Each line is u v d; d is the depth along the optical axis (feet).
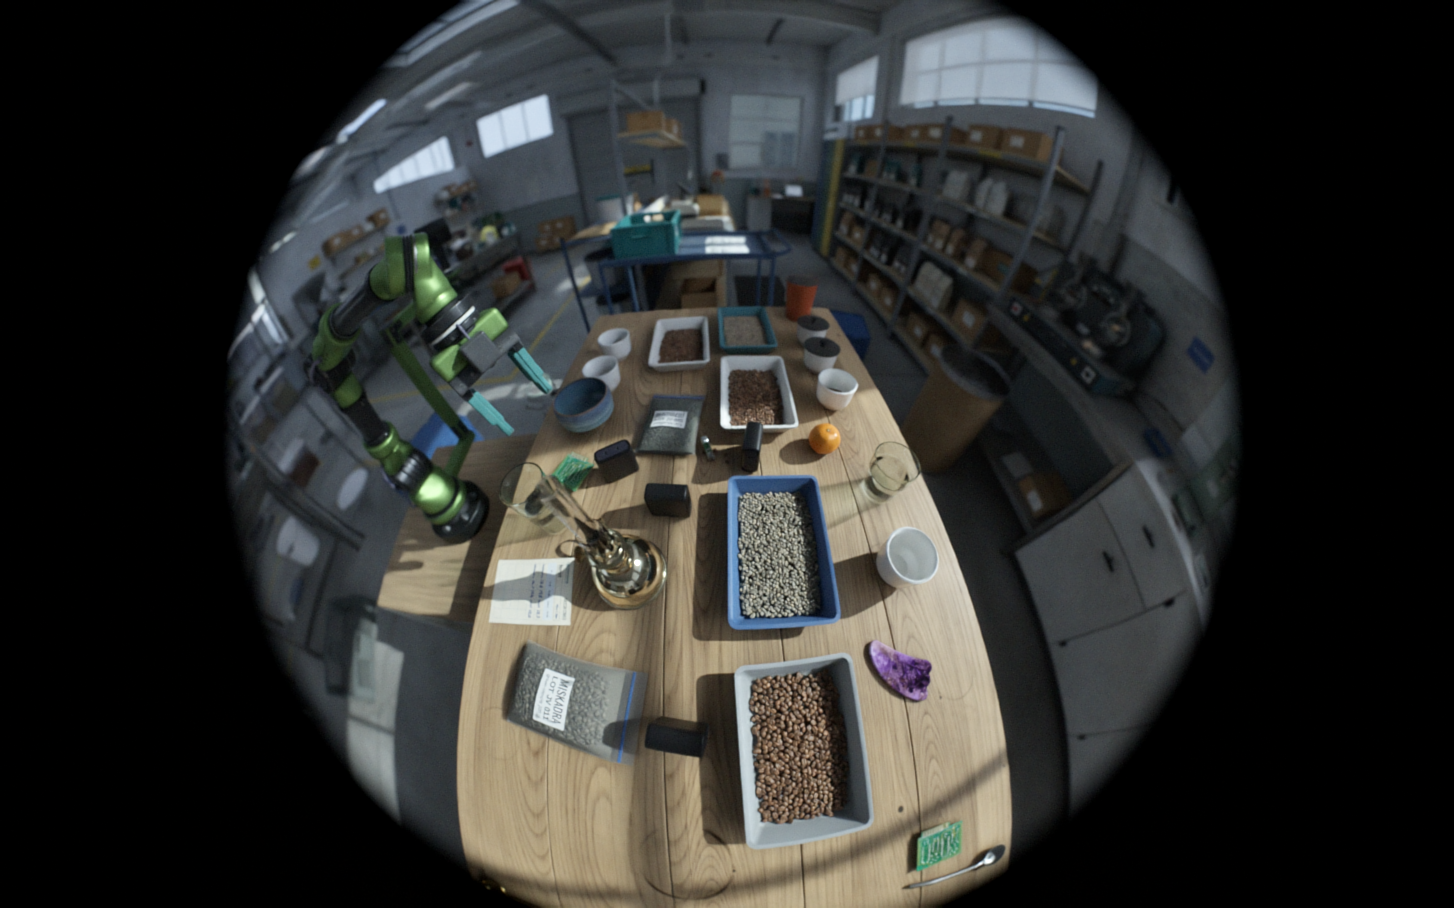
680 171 15.007
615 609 1.227
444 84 4.499
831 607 1.170
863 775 0.689
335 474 4.779
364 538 3.822
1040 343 3.291
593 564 1.031
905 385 7.034
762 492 1.629
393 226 8.008
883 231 9.987
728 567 1.272
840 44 7.907
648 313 3.054
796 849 0.542
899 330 7.972
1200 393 1.211
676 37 8.203
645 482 1.689
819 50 9.179
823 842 0.553
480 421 6.158
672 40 8.636
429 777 1.480
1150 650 1.008
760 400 2.091
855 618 1.203
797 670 1.042
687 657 1.106
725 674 1.062
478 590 1.648
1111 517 2.110
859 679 1.023
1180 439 1.639
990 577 3.851
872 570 1.350
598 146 13.050
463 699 0.828
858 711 0.859
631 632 1.164
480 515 1.957
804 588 1.271
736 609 1.193
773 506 1.575
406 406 6.639
